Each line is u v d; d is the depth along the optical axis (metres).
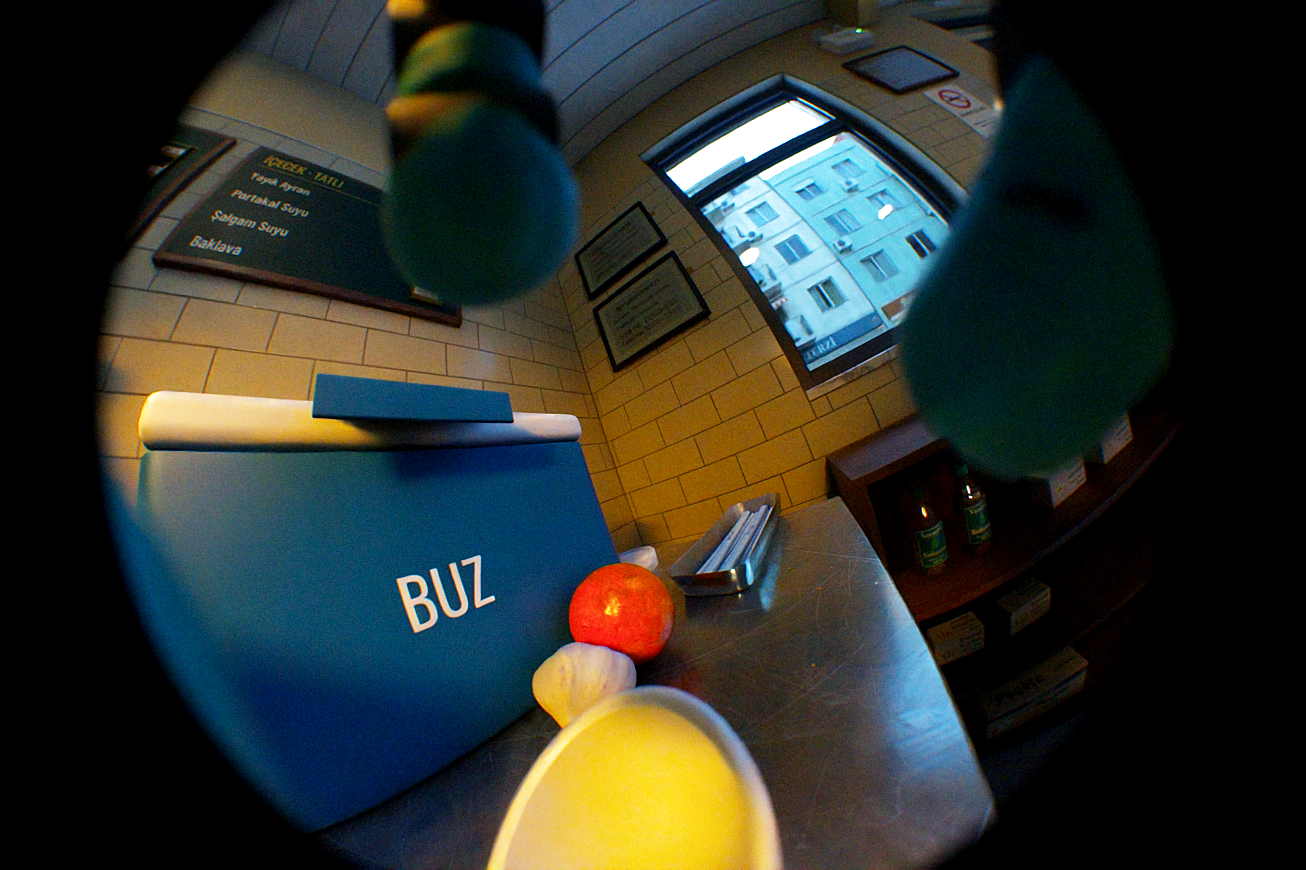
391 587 0.083
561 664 0.090
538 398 0.765
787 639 0.111
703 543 0.305
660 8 0.437
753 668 0.099
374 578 0.078
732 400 0.730
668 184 0.970
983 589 0.169
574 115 0.931
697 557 0.281
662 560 0.357
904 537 0.431
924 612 0.224
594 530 0.223
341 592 0.061
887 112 0.394
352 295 0.349
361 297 0.367
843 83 0.453
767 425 0.674
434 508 0.124
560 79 0.715
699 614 0.180
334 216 0.309
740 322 0.725
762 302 0.764
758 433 0.686
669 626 0.137
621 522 0.819
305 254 0.250
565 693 0.078
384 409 0.097
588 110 0.925
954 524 0.344
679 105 0.868
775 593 0.166
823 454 0.591
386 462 0.110
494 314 0.740
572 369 0.971
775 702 0.070
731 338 0.738
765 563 0.224
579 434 0.270
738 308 0.731
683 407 0.808
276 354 0.207
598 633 0.123
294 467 0.064
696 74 0.812
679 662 0.127
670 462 0.819
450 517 0.130
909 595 0.279
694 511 0.767
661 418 0.845
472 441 0.169
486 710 0.079
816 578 0.157
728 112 0.811
